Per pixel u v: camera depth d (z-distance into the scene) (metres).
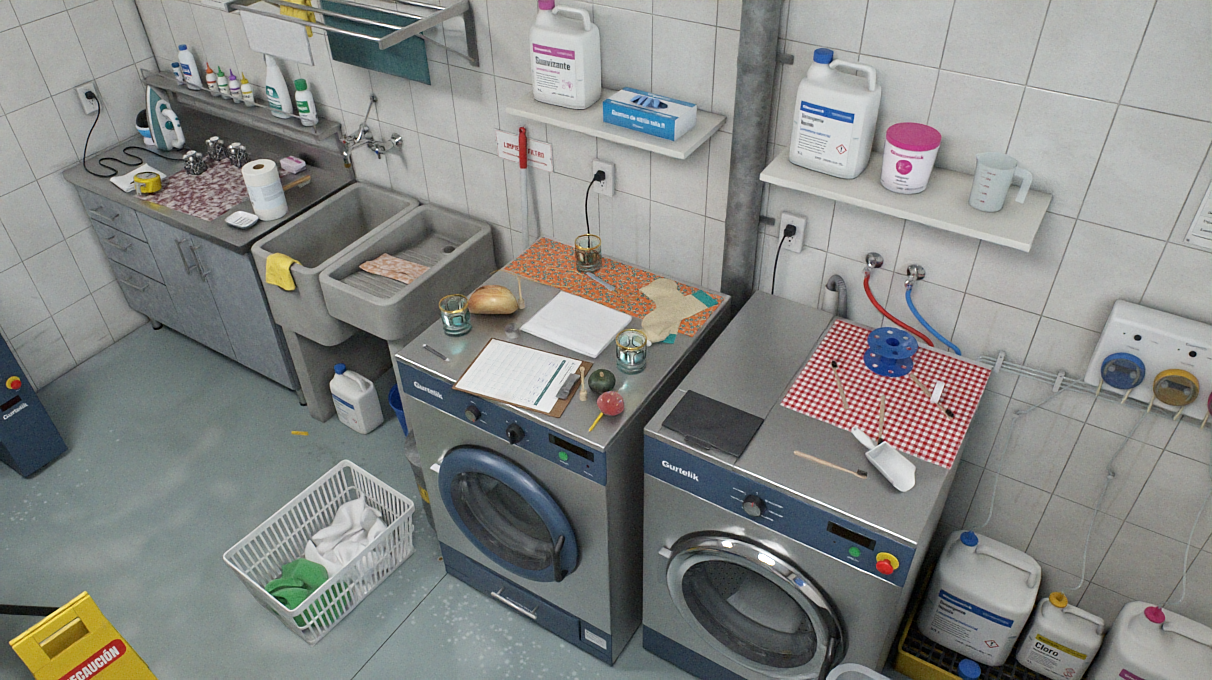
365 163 3.510
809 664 2.312
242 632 2.962
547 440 2.270
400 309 2.949
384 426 3.726
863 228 2.443
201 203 3.460
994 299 2.344
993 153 2.131
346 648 2.907
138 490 3.473
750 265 2.635
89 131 3.779
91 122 3.774
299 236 3.361
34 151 3.608
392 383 3.940
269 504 3.403
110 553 3.233
